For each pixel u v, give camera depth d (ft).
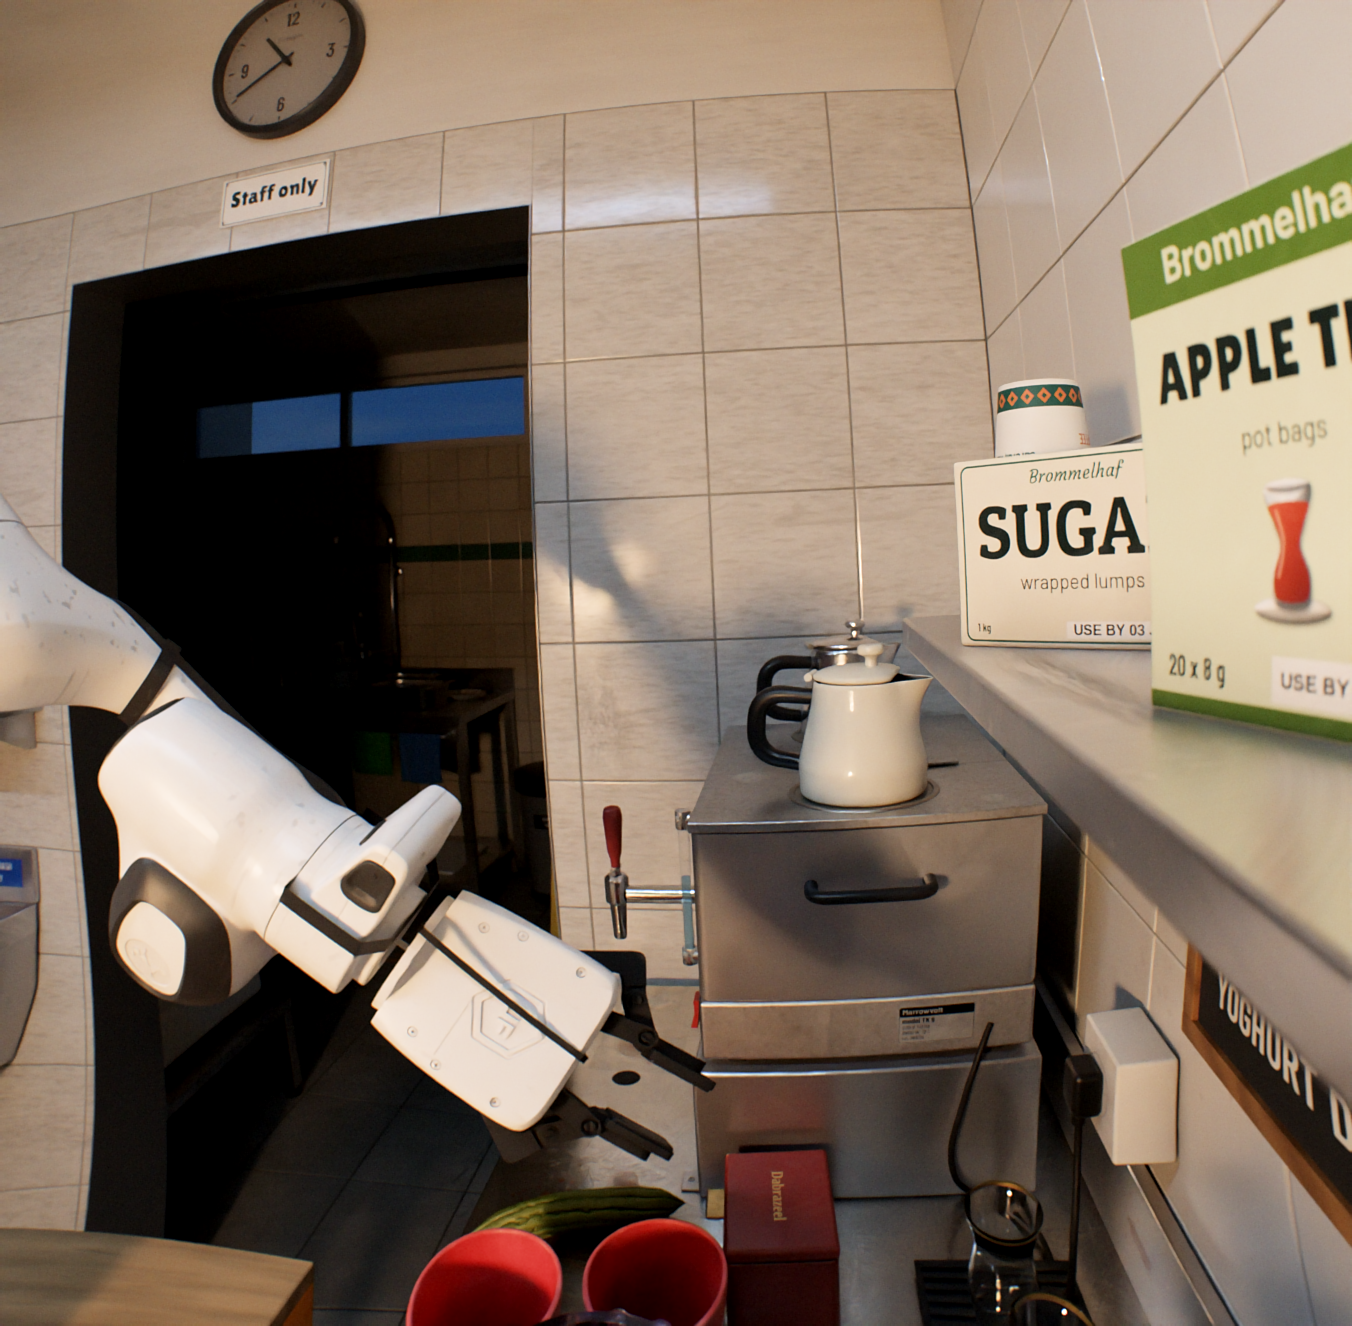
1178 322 0.846
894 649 3.465
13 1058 4.363
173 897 1.284
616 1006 3.667
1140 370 0.913
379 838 1.253
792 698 2.699
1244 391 0.759
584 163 4.333
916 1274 1.954
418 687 12.439
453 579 13.704
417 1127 6.446
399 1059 7.534
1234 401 0.774
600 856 4.123
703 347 4.229
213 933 1.293
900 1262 2.021
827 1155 2.292
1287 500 0.710
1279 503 0.720
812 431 4.154
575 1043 1.311
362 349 13.404
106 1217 4.357
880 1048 2.319
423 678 12.562
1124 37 1.958
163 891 1.284
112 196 4.625
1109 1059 1.831
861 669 2.586
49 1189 4.292
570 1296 1.962
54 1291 2.055
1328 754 0.623
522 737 13.462
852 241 4.188
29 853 4.381
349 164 4.462
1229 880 0.434
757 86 4.278
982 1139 2.252
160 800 1.278
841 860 2.369
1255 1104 1.357
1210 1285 1.619
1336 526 0.653
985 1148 2.249
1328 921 0.355
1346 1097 0.317
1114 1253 2.003
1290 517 0.706
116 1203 4.412
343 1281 4.906
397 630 13.742
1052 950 2.992
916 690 2.563
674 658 4.149
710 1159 2.323
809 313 4.186
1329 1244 1.272
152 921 1.287
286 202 4.470
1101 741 0.786
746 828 2.392
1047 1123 2.536
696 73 4.311
